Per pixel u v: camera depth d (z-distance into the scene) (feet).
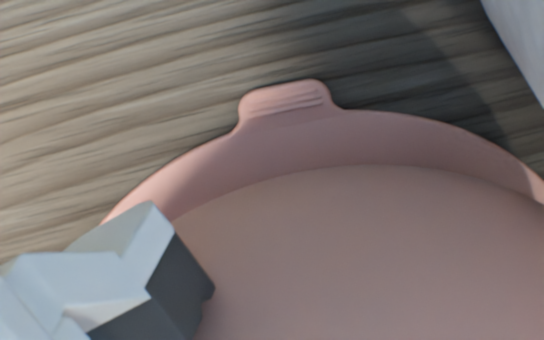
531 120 0.749
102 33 0.692
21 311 0.392
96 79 0.706
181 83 0.713
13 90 0.704
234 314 0.558
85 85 0.707
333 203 0.608
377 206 0.603
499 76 0.731
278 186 0.641
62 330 0.443
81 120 0.718
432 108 0.738
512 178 0.761
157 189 0.740
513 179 0.761
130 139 0.728
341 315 0.543
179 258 0.543
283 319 0.547
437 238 0.581
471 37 0.716
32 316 0.397
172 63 0.706
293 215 0.605
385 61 0.719
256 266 0.578
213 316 0.562
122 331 0.522
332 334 0.536
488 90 0.735
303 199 0.617
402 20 0.707
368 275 0.558
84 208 0.748
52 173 0.734
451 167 0.750
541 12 0.532
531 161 0.764
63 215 0.749
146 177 0.742
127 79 0.708
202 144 0.732
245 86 0.718
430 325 0.537
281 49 0.709
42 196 0.741
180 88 0.715
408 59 0.720
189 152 0.732
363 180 0.630
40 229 0.753
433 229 0.587
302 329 0.541
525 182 0.764
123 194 0.746
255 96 0.715
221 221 0.622
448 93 0.734
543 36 0.537
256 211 0.618
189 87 0.715
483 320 0.542
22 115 0.713
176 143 0.732
